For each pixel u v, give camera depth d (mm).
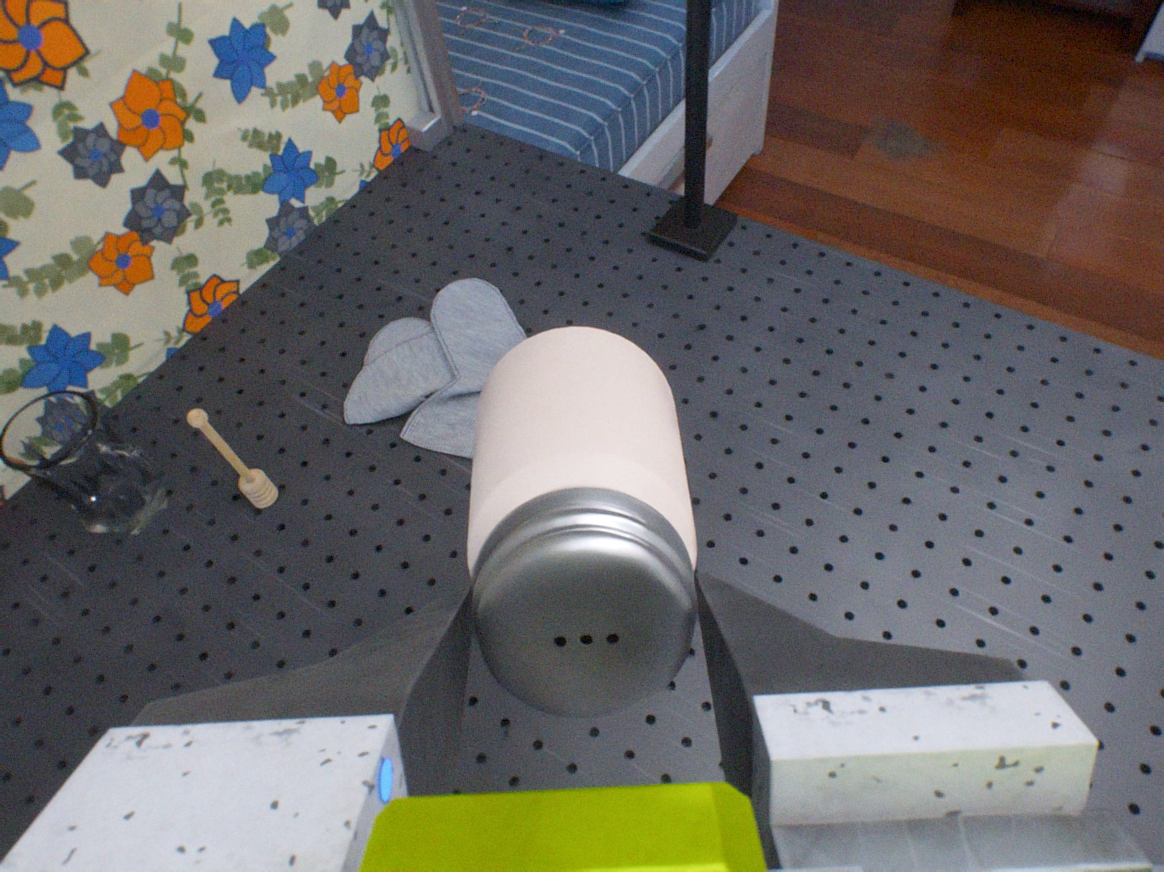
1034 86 2111
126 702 531
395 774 102
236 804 90
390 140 824
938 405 606
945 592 524
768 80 1893
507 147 834
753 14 1727
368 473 618
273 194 729
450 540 579
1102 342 626
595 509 134
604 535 128
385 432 639
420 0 750
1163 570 519
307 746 98
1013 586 522
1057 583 521
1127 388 600
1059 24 2260
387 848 69
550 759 487
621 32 1522
